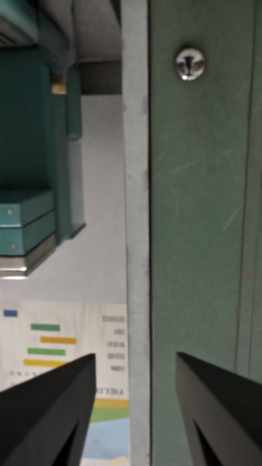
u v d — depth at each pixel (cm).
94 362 9.4
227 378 7.4
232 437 5.6
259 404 6.0
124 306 86.2
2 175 51.8
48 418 6.0
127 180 32.0
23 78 48.6
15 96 49.2
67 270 85.3
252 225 31.9
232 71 29.4
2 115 49.9
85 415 8.5
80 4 44.8
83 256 84.2
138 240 33.2
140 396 36.8
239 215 32.0
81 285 85.9
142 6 28.8
